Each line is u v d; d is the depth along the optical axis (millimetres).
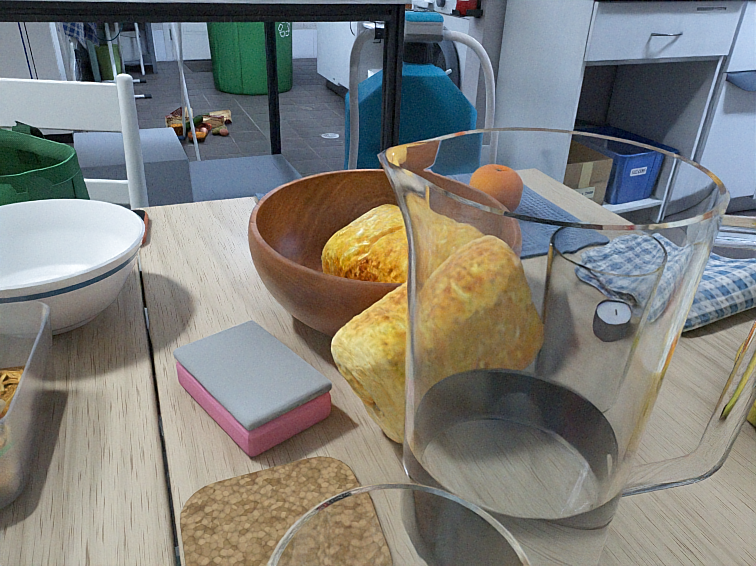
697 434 376
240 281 522
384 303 332
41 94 976
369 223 469
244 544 291
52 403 381
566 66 2158
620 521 317
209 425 367
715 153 2494
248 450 341
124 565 286
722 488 340
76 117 989
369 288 375
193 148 3318
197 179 2239
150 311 476
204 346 389
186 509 307
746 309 496
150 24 4840
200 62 5501
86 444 351
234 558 284
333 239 472
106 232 503
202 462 342
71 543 295
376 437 363
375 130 1931
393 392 317
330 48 4409
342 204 545
